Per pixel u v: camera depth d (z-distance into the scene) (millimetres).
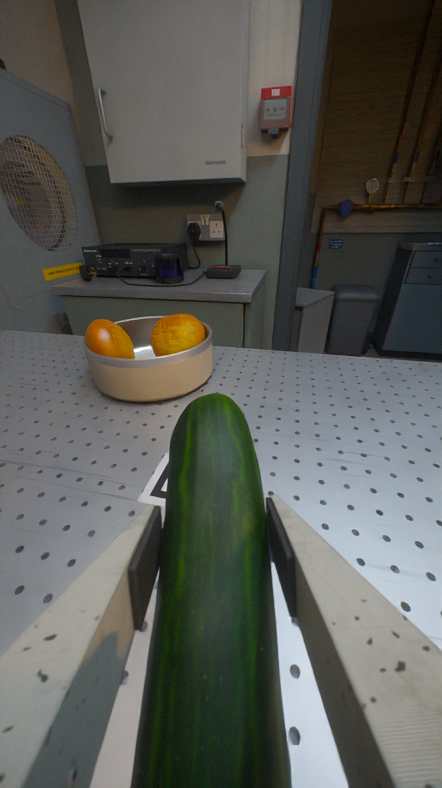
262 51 804
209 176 889
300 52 782
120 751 141
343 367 508
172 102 815
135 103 834
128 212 1106
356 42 1713
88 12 755
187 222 1043
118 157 915
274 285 1131
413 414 383
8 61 940
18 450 332
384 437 343
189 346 462
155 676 71
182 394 421
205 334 487
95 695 50
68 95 953
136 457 318
